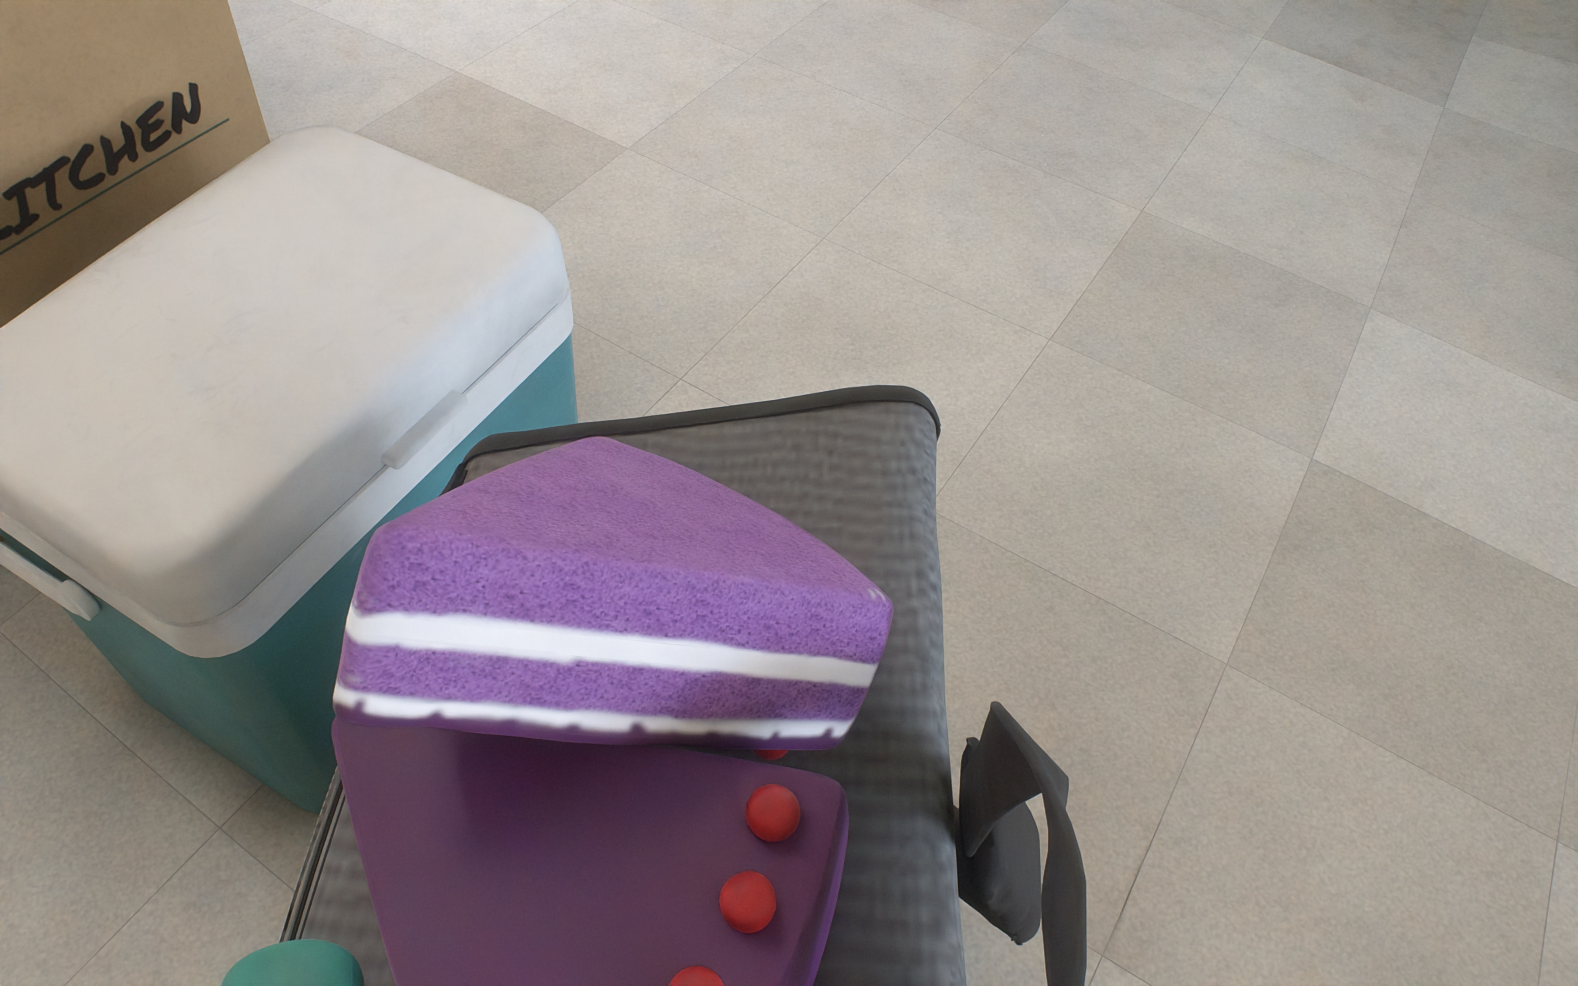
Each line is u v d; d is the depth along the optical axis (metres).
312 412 0.603
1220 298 1.253
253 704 0.651
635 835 0.245
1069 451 1.085
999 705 0.255
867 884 0.286
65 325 0.636
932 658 0.331
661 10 1.601
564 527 0.244
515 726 0.242
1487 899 0.811
